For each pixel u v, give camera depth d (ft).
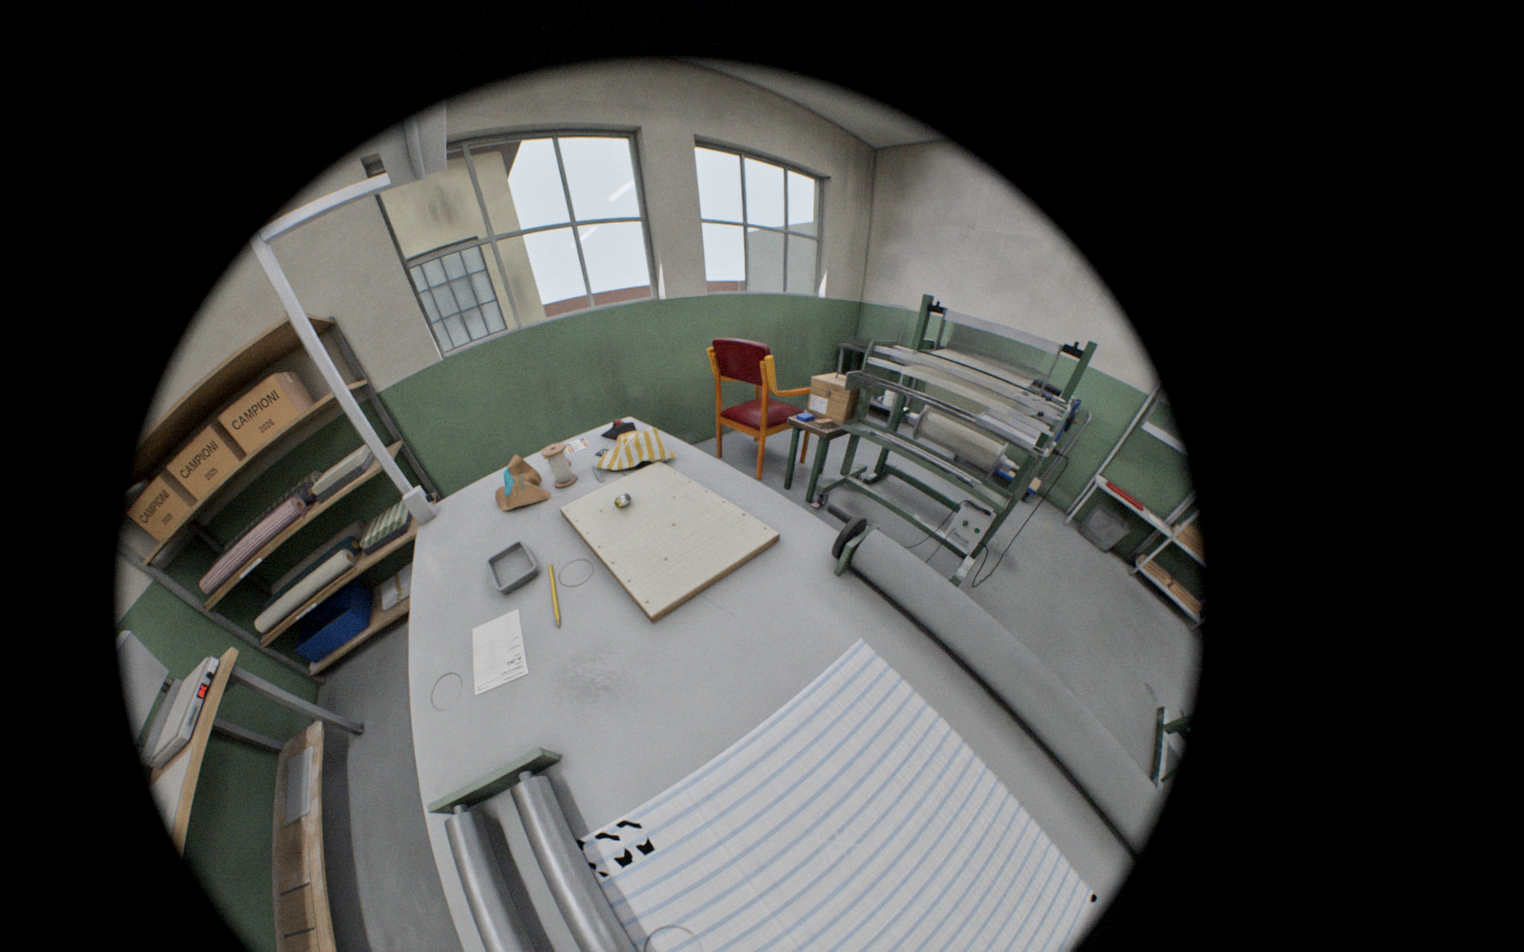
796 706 1.217
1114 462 3.348
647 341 5.982
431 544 2.450
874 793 0.931
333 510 4.525
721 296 5.826
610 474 2.653
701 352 6.796
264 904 1.445
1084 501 4.181
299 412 2.564
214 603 2.565
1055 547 4.556
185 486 1.715
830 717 1.159
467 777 1.170
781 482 7.025
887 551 1.325
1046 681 0.752
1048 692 0.733
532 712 1.356
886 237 5.147
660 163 2.977
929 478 6.675
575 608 1.723
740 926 0.728
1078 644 3.118
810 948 0.631
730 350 5.394
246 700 2.934
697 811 1.018
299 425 2.924
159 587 1.707
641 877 0.882
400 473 2.435
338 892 2.341
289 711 3.827
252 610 3.711
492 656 1.582
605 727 1.278
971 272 4.036
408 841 3.009
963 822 0.753
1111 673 2.566
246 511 3.210
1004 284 3.542
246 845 1.736
